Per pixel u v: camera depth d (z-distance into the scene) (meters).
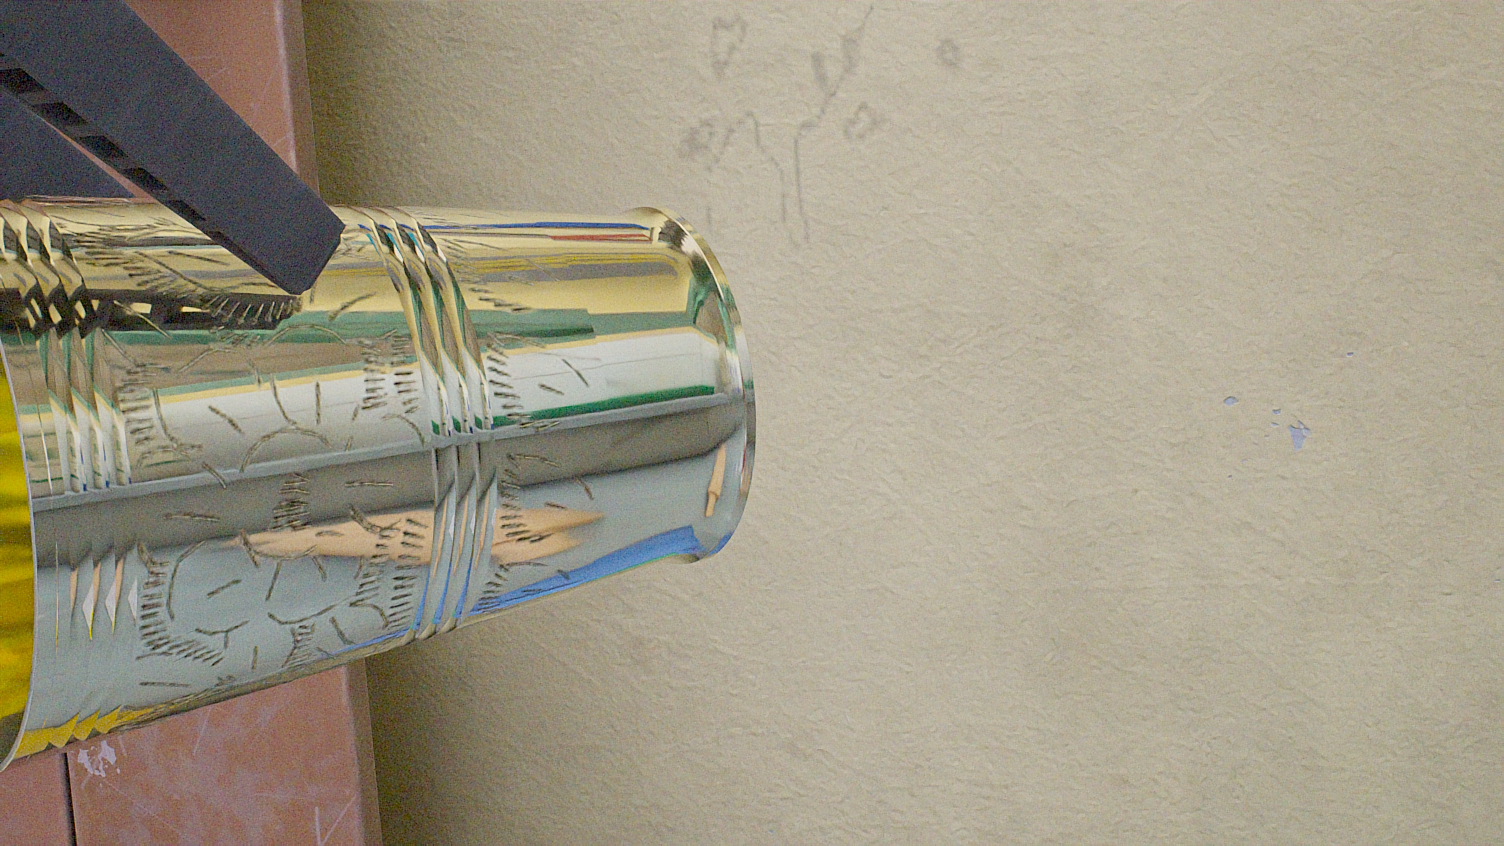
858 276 1.572
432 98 1.598
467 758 1.642
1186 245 1.542
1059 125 1.545
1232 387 1.548
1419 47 1.511
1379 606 1.550
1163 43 1.531
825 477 1.589
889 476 1.583
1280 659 1.562
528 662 1.629
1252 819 1.575
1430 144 1.516
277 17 1.398
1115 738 1.582
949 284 1.565
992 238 1.558
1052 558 1.575
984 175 1.555
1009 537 1.577
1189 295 1.545
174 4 1.414
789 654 1.605
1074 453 1.566
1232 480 1.554
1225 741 1.572
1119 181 1.544
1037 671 1.584
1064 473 1.568
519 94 1.590
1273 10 1.520
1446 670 1.548
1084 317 1.556
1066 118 1.544
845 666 1.601
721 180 1.578
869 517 1.588
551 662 1.627
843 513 1.590
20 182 0.605
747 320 1.585
